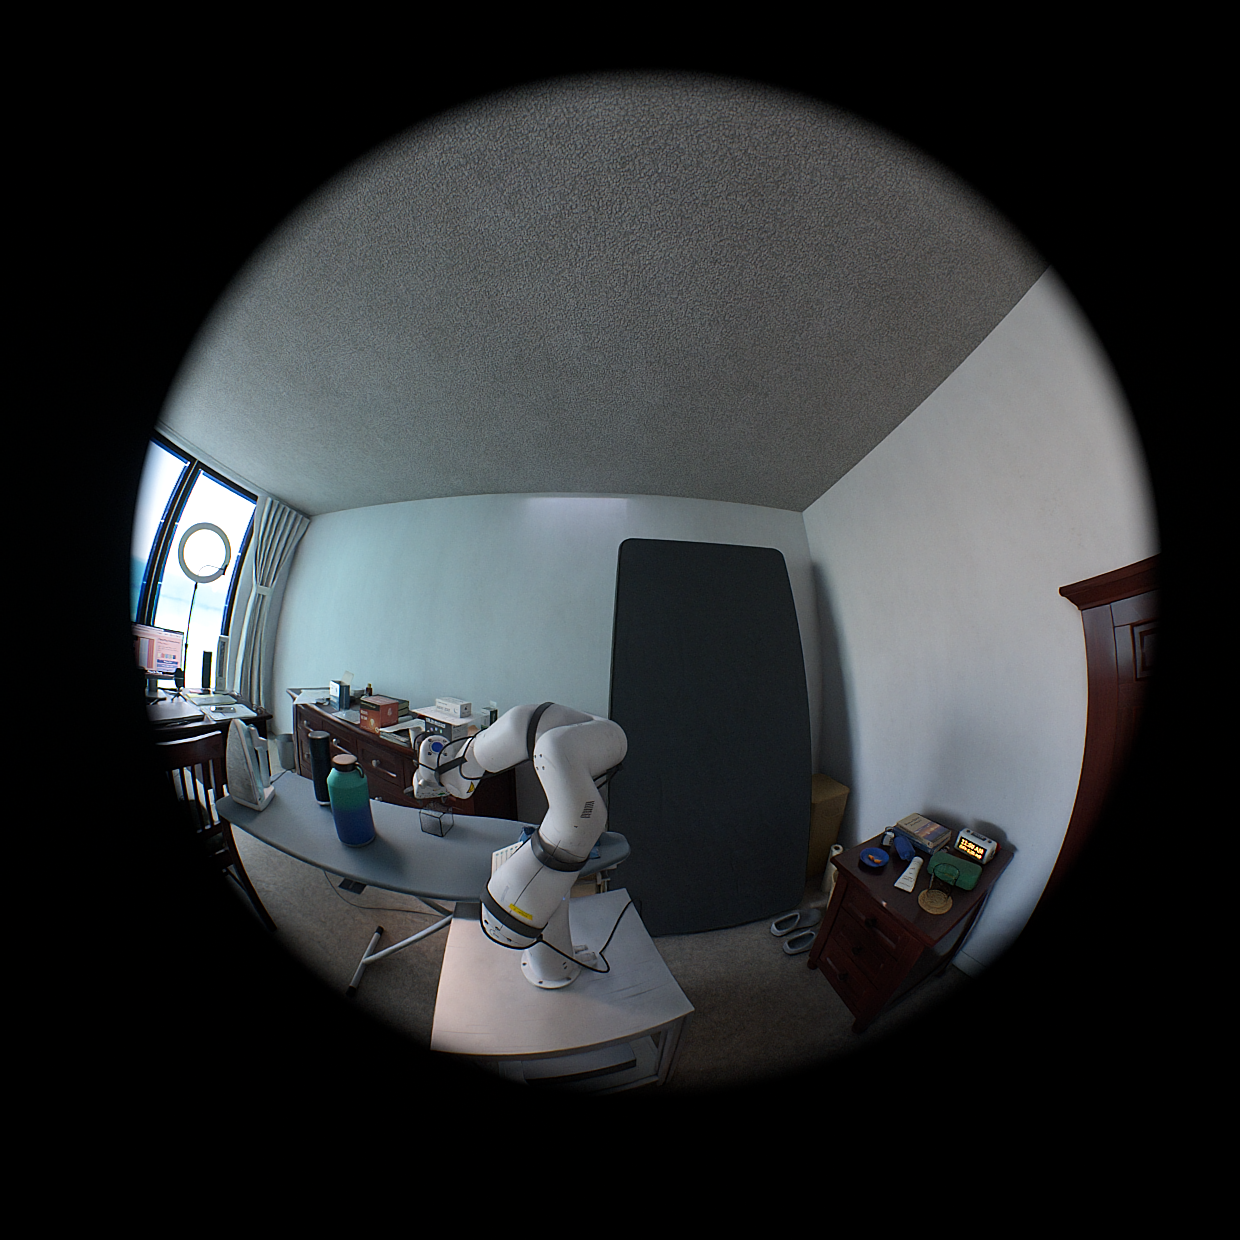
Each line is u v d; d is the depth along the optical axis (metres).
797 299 0.449
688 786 0.864
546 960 0.154
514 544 1.492
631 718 0.974
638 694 1.018
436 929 0.233
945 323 0.289
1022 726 0.246
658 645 1.112
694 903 0.616
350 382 0.531
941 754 0.520
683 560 1.301
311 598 1.237
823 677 1.380
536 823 1.054
